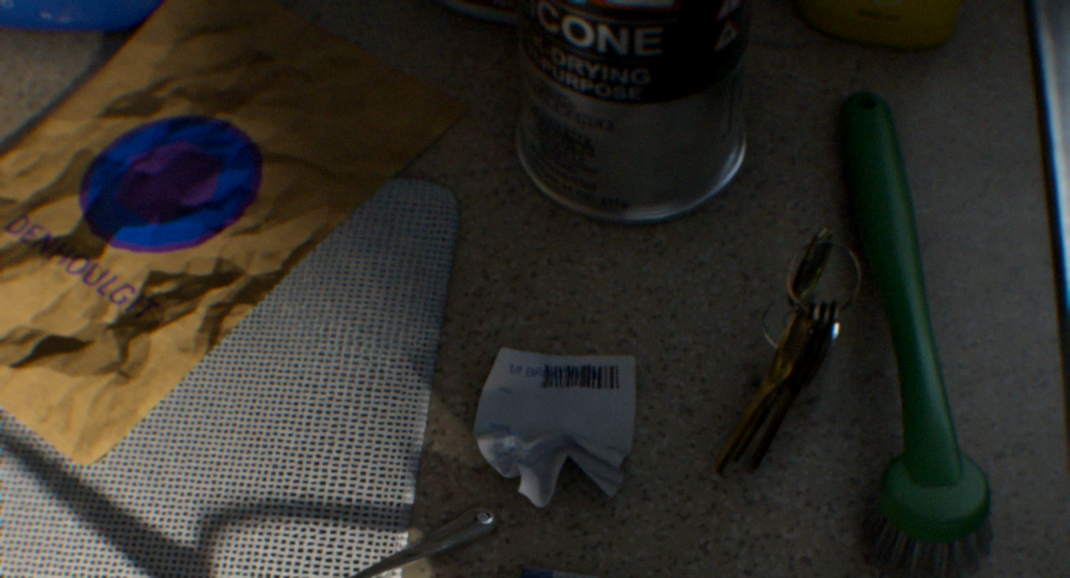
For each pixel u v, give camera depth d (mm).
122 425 662
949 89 744
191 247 705
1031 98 741
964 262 696
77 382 674
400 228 710
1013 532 634
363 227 711
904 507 600
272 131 738
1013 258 697
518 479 650
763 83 746
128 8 759
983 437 655
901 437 655
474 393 669
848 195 714
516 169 724
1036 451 651
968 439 654
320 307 687
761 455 639
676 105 648
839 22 747
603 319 685
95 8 757
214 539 639
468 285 695
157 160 731
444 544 631
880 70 750
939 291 689
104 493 652
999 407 661
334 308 685
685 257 699
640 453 654
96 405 668
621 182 687
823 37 760
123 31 776
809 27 764
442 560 634
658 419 661
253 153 731
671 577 629
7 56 772
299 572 631
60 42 774
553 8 614
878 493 612
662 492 646
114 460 657
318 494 648
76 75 763
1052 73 744
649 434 658
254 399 671
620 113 649
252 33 768
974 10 769
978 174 719
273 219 711
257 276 695
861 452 652
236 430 662
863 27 745
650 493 646
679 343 678
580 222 709
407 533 640
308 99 746
